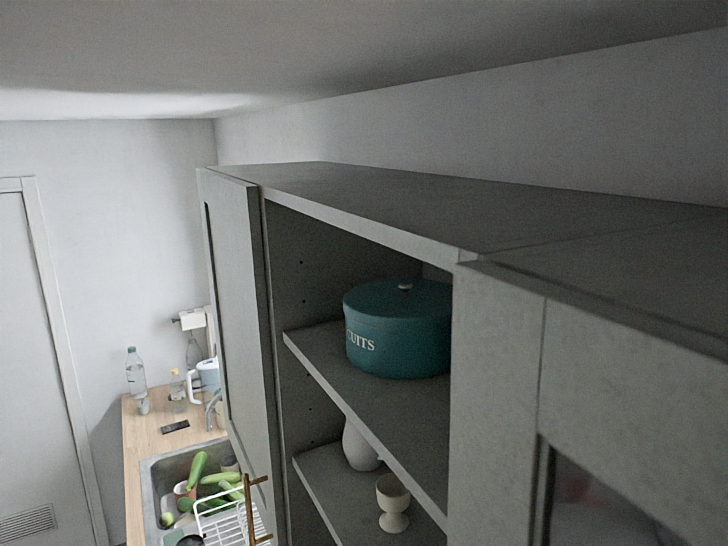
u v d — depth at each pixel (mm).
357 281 814
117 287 2471
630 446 193
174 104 1291
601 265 262
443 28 396
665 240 315
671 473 179
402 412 541
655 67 473
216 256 1102
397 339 596
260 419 867
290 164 1153
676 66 455
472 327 274
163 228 2507
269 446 833
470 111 722
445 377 615
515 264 268
